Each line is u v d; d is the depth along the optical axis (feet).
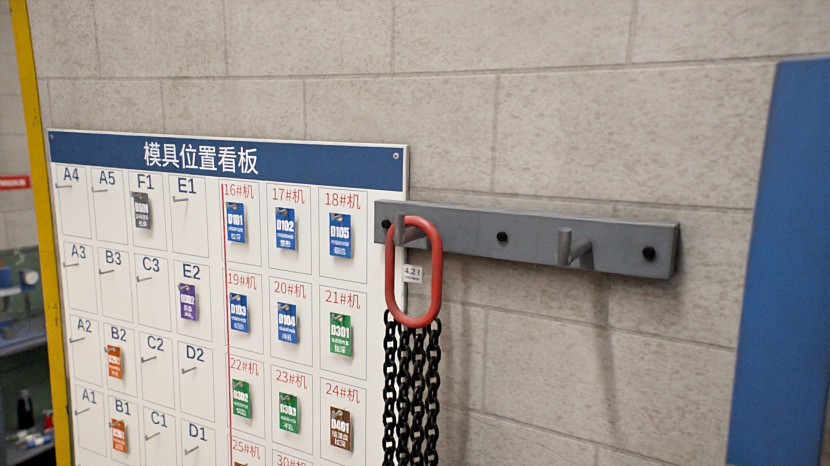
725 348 3.020
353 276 3.971
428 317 3.348
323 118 3.958
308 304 4.195
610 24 3.042
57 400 5.919
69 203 5.299
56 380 5.878
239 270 4.464
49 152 5.319
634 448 3.310
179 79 4.524
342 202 3.922
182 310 4.758
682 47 2.910
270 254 4.293
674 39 2.921
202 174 4.491
